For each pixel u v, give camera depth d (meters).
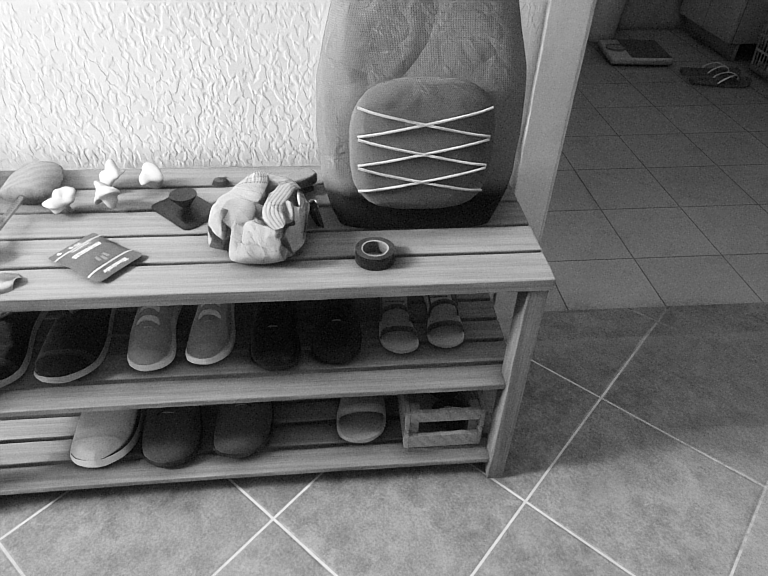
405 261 0.848
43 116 0.985
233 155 1.055
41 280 0.799
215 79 0.970
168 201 0.943
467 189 0.845
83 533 1.036
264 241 0.796
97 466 1.053
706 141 2.245
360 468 1.086
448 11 0.726
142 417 1.135
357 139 0.796
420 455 1.102
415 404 1.055
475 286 0.821
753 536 1.060
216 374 0.978
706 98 2.556
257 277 0.813
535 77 1.003
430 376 0.984
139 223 0.906
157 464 1.055
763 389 1.319
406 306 1.062
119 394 0.942
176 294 0.786
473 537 1.043
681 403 1.283
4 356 0.944
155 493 1.095
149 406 0.933
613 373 1.344
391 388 0.962
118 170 0.957
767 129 2.331
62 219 0.909
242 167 1.045
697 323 1.477
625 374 1.342
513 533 1.051
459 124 0.784
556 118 1.051
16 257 0.835
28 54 0.924
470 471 1.143
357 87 0.764
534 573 0.999
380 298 1.074
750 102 2.529
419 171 0.823
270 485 1.111
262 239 0.795
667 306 1.523
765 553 1.038
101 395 0.940
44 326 1.054
